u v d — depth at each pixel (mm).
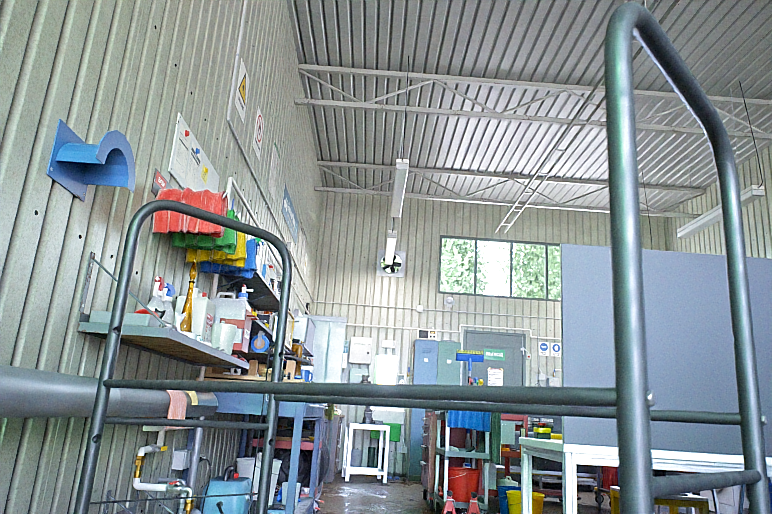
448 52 5300
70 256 1704
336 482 6696
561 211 8882
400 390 727
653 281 2496
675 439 2330
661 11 4609
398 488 6517
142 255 2224
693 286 2497
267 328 3627
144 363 2320
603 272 2499
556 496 5975
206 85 2862
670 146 6783
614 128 608
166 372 2579
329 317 7002
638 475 516
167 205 1491
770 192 6500
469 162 7510
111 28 1873
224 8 3059
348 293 8448
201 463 3240
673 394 2376
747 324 906
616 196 589
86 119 1739
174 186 2513
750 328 905
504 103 6078
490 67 5481
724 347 2434
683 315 2463
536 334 8380
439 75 5639
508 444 5869
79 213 1738
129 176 1752
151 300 2352
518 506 4392
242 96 3549
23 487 1551
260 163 4247
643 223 8881
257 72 3926
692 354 2421
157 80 2248
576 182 7790
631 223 576
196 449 2720
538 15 4746
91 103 1762
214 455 3511
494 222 8798
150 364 2396
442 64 5484
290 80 5231
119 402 1728
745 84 5478
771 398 2386
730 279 936
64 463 1757
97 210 1847
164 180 2376
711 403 2372
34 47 1466
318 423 4252
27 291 1526
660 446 2321
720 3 4507
